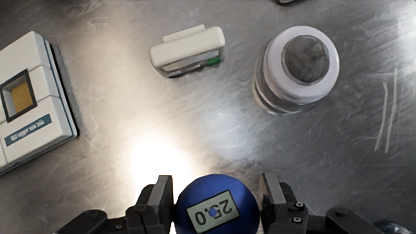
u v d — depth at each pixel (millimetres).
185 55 333
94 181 395
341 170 384
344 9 393
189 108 395
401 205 378
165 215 147
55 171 397
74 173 396
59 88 385
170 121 395
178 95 396
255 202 167
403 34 389
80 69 403
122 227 129
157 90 397
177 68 365
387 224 362
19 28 410
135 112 397
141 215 129
